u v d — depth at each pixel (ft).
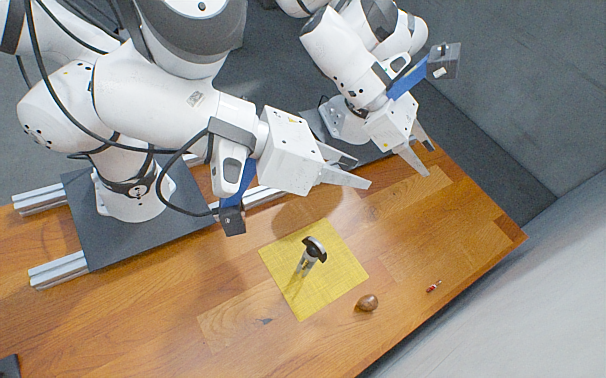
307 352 2.392
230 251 2.713
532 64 7.648
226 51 1.051
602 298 1.233
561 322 1.273
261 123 1.363
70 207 2.473
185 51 0.980
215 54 1.023
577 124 7.332
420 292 2.886
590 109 7.048
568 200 5.959
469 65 8.874
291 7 2.423
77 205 2.494
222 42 1.005
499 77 8.347
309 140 1.424
